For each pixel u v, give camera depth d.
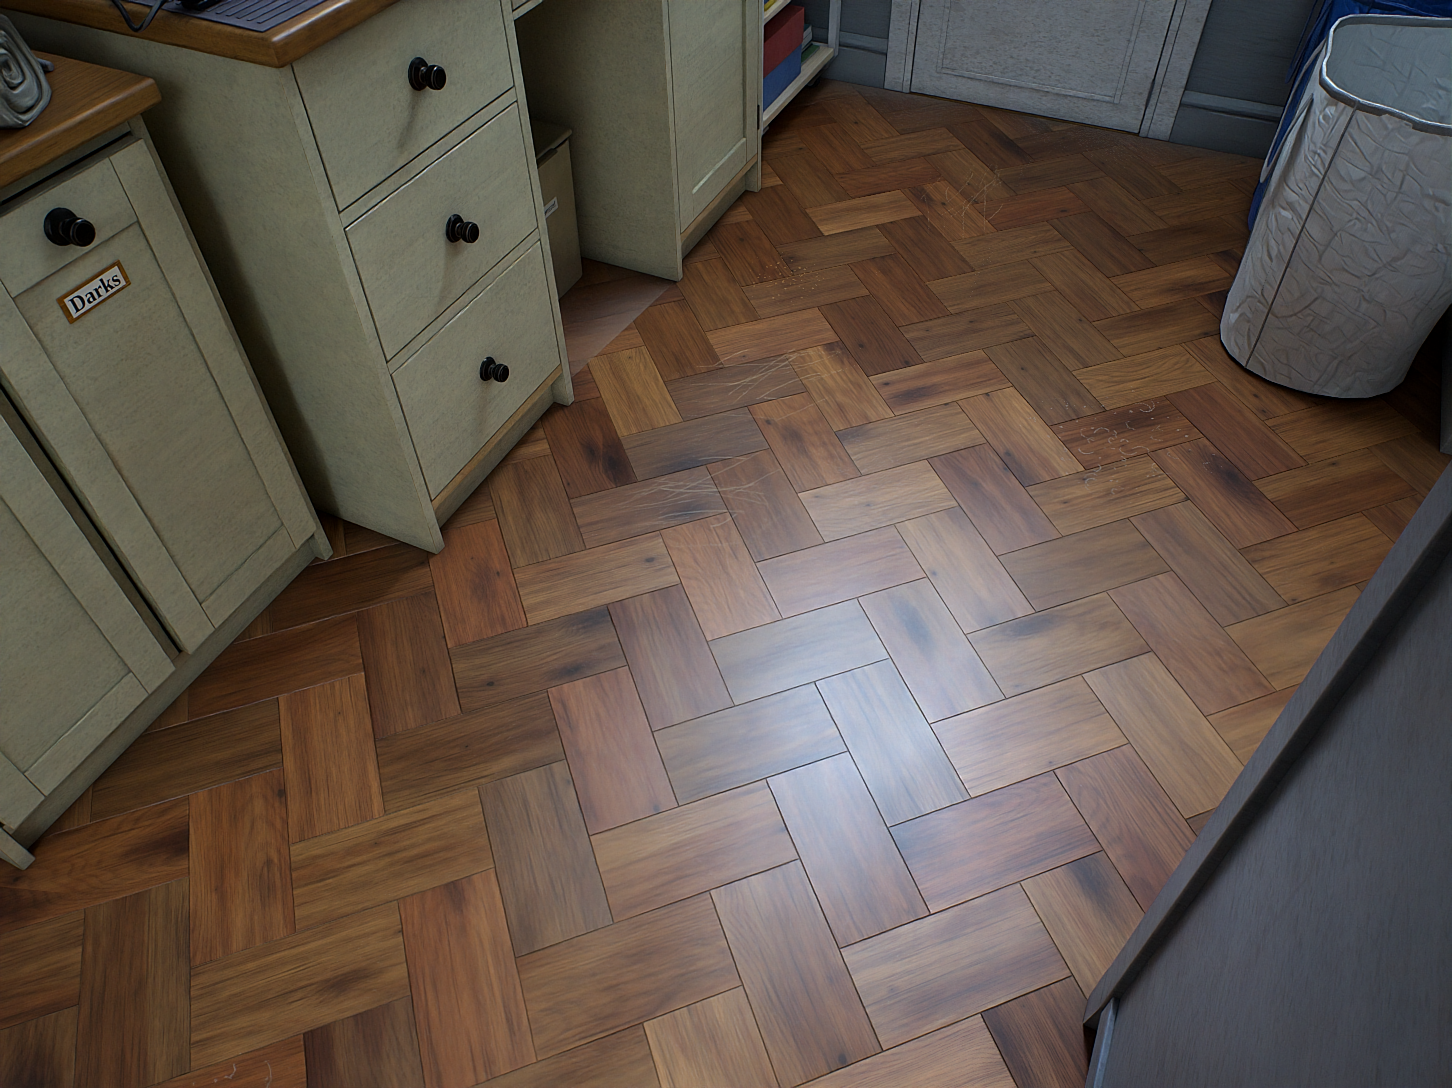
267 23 1.024
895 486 1.660
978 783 1.300
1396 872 0.462
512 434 1.720
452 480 1.549
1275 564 1.538
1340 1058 0.455
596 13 1.736
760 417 1.778
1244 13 2.195
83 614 1.186
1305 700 0.664
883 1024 1.108
